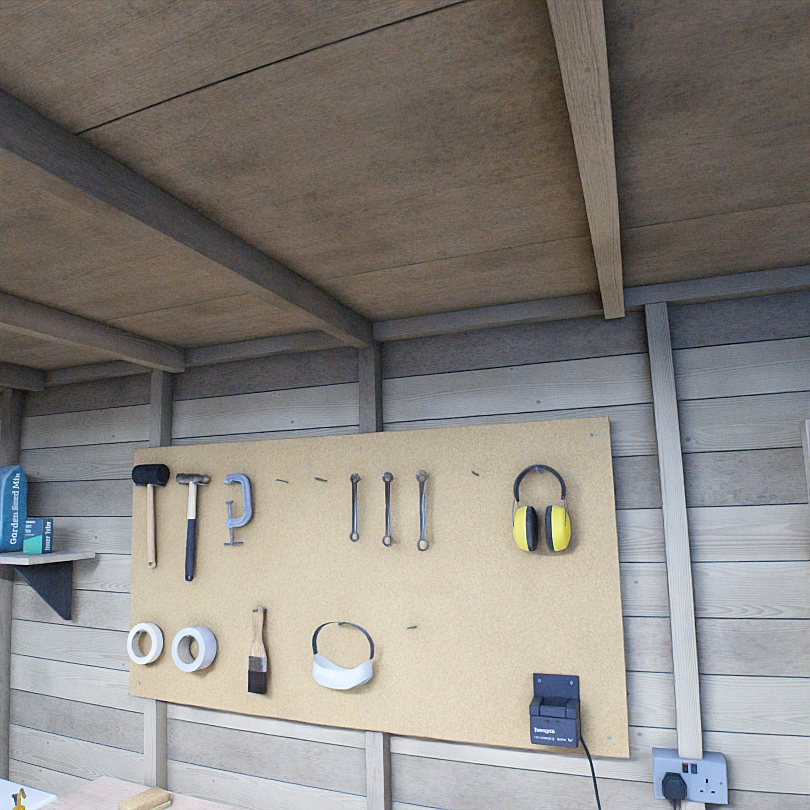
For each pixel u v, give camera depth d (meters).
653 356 1.324
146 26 0.561
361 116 0.720
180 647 1.598
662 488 1.281
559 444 1.356
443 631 1.394
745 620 1.228
